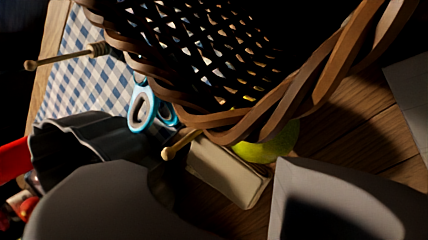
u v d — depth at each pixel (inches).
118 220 2.19
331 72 5.15
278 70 9.58
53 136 19.40
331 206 3.42
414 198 2.82
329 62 5.14
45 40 20.59
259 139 6.77
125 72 16.89
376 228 2.69
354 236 3.05
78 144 21.25
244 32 10.49
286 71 9.02
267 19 10.83
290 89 5.72
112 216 2.24
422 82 8.66
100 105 19.64
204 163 15.01
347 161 11.54
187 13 9.64
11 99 73.69
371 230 2.77
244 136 6.86
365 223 2.88
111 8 8.19
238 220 16.45
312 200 3.70
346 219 3.18
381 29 4.56
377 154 10.79
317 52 5.36
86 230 2.05
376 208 2.71
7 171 19.29
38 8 84.82
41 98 24.38
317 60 5.35
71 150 21.20
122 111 18.50
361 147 11.02
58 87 21.79
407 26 8.85
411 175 10.40
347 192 3.17
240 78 8.99
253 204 14.68
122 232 2.04
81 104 20.97
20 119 70.76
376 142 10.65
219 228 17.69
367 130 10.66
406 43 9.02
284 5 10.31
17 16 93.18
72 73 20.02
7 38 90.72
